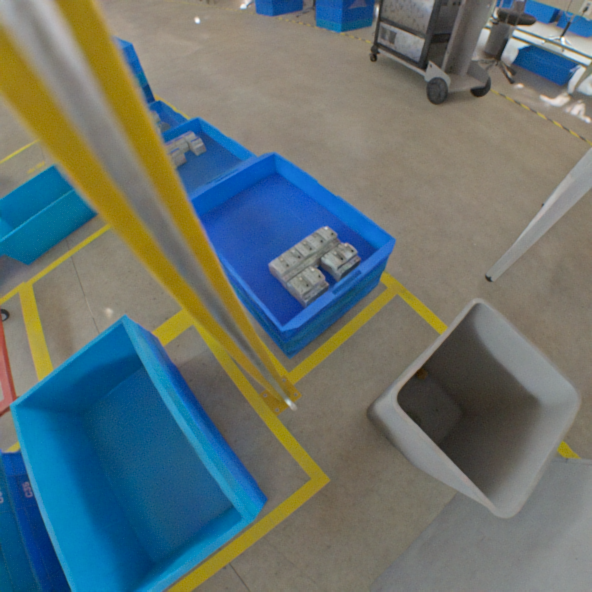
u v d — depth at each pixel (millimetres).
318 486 723
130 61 1457
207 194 909
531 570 324
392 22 1689
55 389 592
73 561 395
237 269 844
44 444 534
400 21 1626
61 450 565
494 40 2193
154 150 102
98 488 579
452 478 443
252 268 844
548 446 393
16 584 407
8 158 1703
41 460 498
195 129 1363
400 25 1646
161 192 118
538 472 367
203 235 158
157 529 573
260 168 985
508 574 348
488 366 607
